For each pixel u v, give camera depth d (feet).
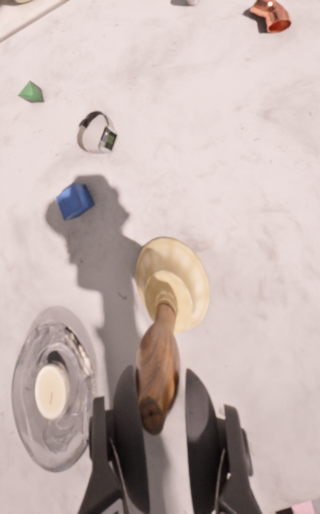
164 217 0.815
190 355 0.622
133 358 0.661
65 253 0.877
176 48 1.160
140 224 0.832
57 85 1.344
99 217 0.897
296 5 1.029
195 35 1.156
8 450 0.652
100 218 0.894
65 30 1.579
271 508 0.454
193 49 1.119
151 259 0.713
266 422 0.516
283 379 0.540
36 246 0.930
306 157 0.747
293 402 0.517
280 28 0.995
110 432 0.288
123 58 1.258
